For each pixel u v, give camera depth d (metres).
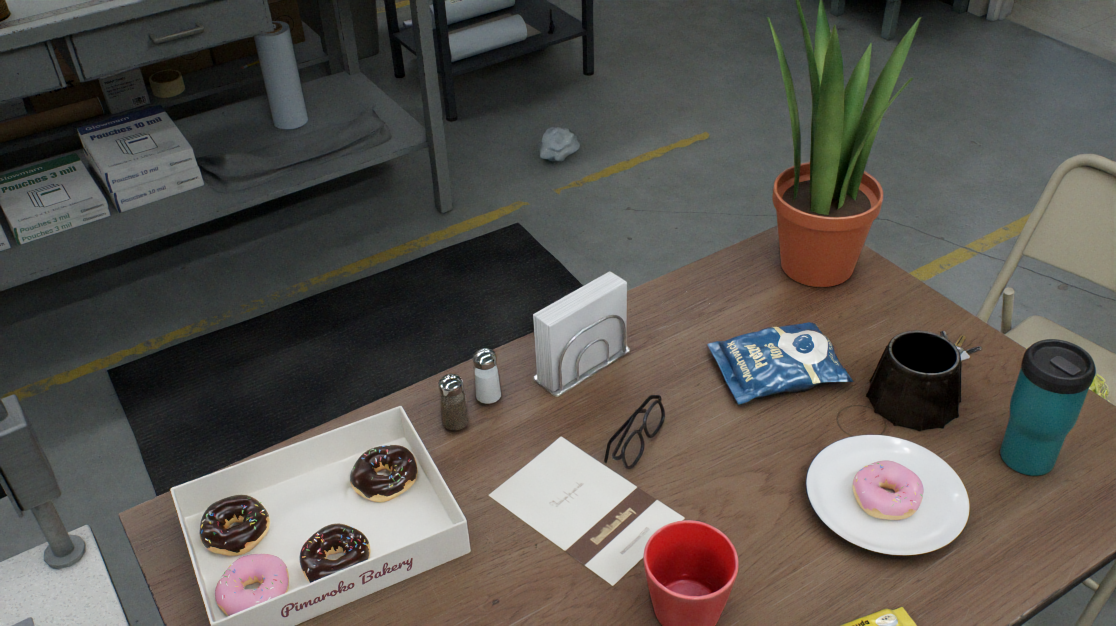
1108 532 1.336
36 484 1.114
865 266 1.772
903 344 1.513
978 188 3.272
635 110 3.725
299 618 1.267
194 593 1.313
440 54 3.565
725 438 1.482
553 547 1.347
